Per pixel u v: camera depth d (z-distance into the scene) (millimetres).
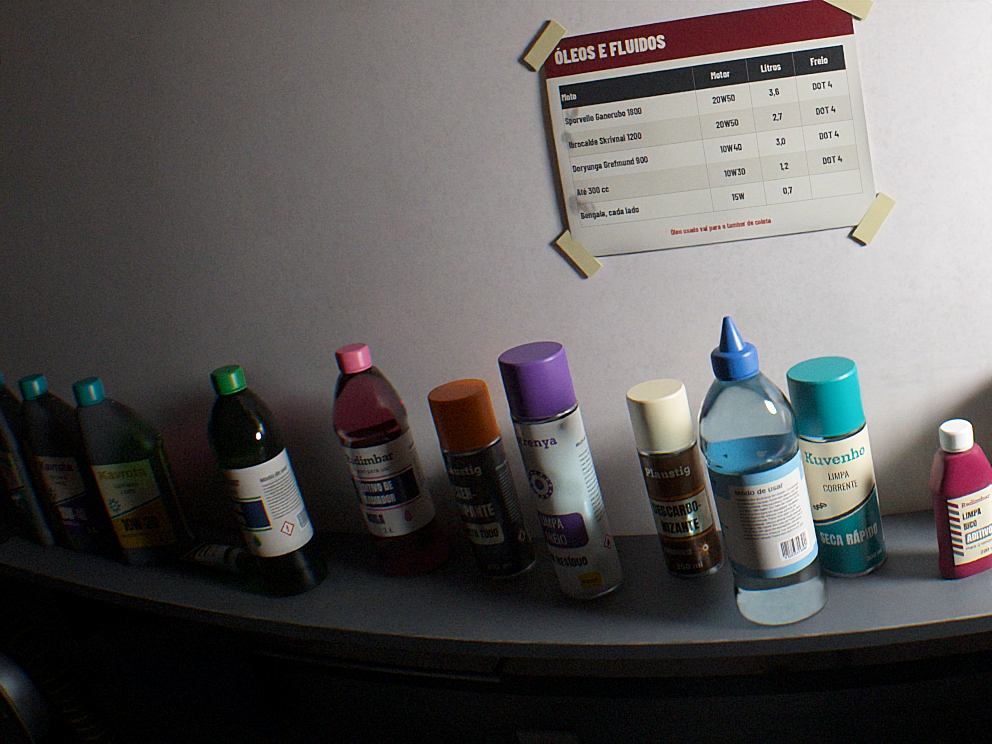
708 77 817
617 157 822
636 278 837
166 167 817
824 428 734
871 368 849
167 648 805
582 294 837
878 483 861
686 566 763
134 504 724
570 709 885
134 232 823
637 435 759
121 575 693
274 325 835
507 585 757
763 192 828
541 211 829
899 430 855
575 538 725
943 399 853
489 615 703
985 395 854
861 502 746
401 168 822
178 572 722
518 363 710
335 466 852
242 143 816
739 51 816
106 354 836
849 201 830
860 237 834
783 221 831
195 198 821
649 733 889
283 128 816
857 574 747
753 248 836
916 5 818
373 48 811
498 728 888
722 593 737
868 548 750
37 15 794
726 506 676
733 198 828
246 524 693
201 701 815
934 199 835
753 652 665
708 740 891
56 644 838
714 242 832
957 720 893
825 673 882
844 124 824
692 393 848
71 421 741
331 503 856
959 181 834
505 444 851
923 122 828
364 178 823
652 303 839
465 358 841
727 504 675
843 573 748
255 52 808
